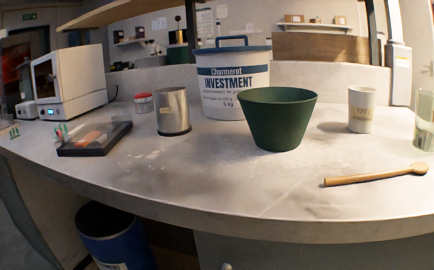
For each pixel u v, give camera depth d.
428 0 1.167
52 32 3.163
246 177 0.345
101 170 0.388
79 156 0.447
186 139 0.509
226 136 0.510
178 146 0.476
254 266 0.322
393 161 0.322
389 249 0.237
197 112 0.712
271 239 0.262
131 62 3.691
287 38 0.807
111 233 0.801
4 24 2.092
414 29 1.675
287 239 0.255
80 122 0.723
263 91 0.490
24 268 0.859
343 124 0.521
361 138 0.432
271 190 0.307
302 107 0.364
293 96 0.473
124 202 0.328
